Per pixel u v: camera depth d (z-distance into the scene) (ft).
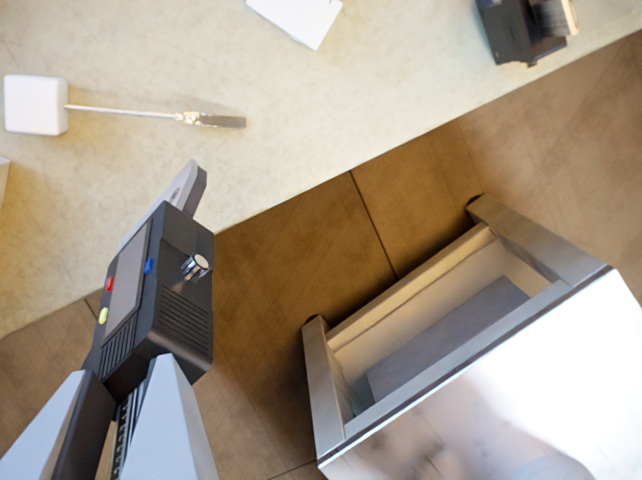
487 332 2.259
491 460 2.275
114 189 1.489
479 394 2.190
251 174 1.473
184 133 1.445
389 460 2.280
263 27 1.371
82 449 0.492
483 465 2.282
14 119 1.334
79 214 1.509
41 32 1.380
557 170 3.309
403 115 1.426
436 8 1.354
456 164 3.306
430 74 1.397
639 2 1.344
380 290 3.532
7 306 1.587
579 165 3.299
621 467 2.277
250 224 3.421
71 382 0.521
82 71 1.405
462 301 3.026
